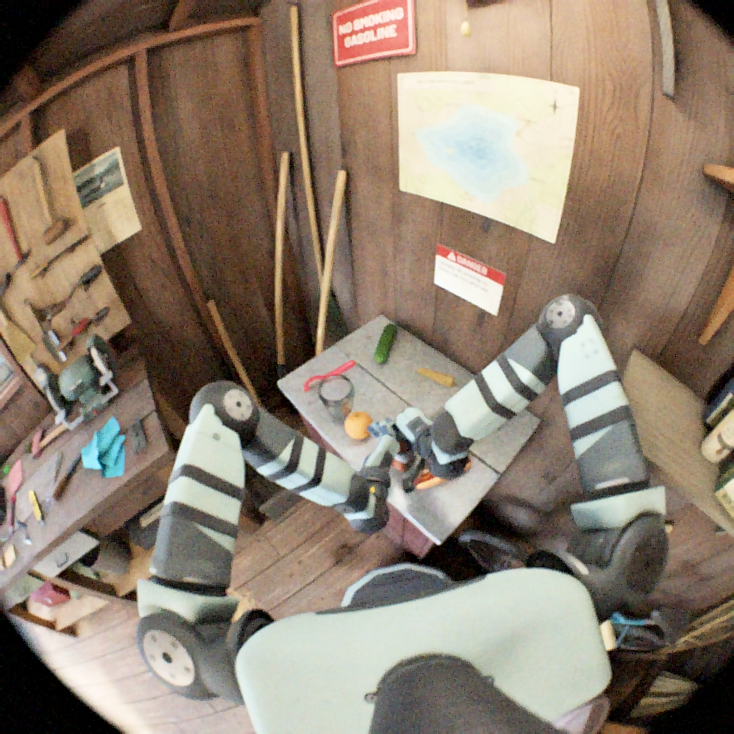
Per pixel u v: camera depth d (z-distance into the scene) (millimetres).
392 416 831
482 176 560
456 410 423
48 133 314
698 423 343
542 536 1094
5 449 505
